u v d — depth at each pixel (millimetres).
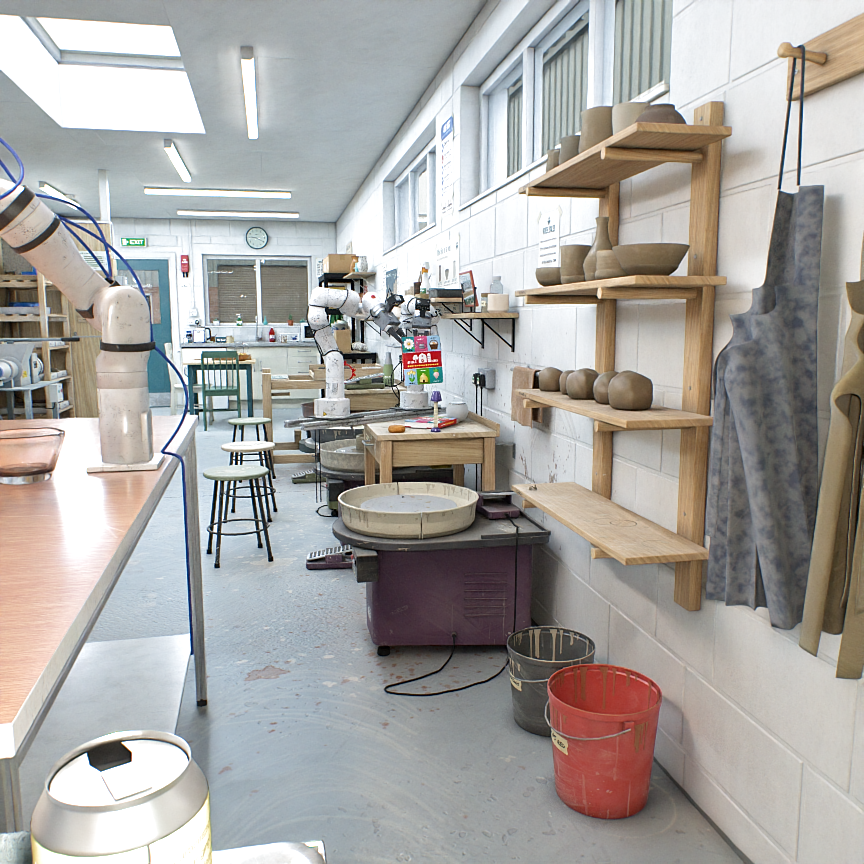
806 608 1327
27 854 452
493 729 2322
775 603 1435
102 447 1501
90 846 286
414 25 3774
